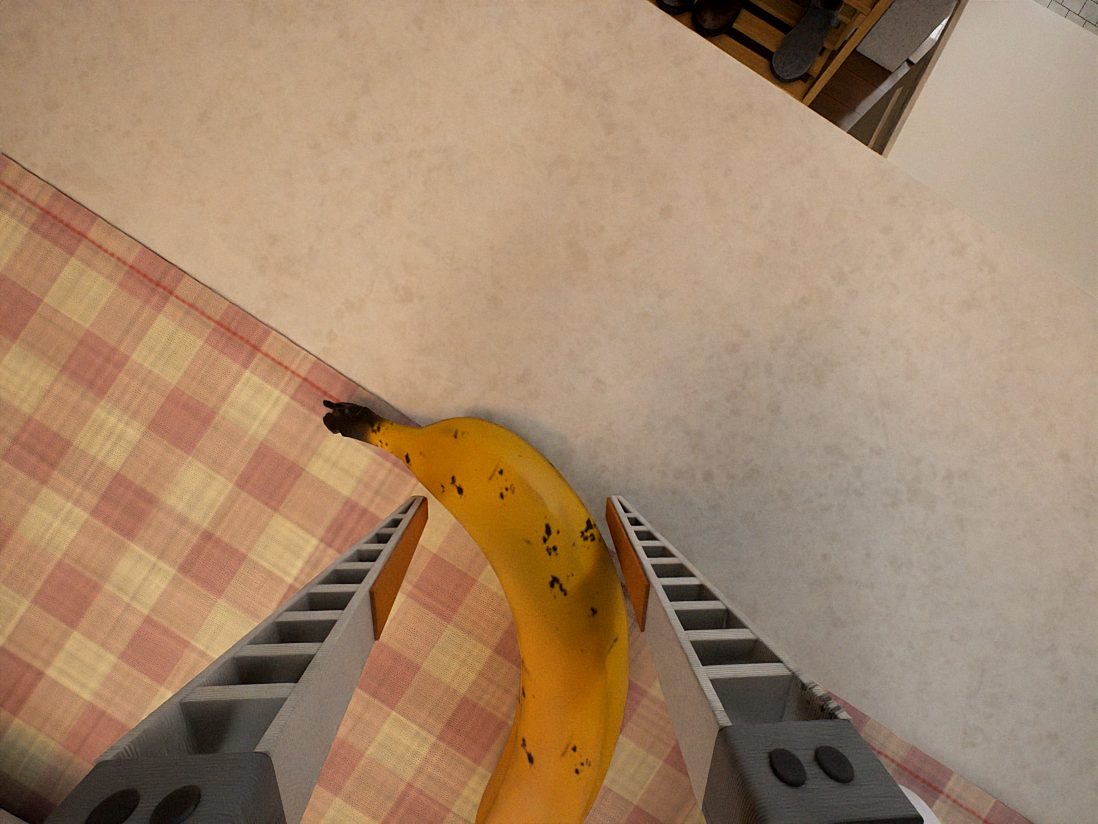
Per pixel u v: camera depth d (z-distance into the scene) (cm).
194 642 14.6
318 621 7.8
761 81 15.1
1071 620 15.2
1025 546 15.2
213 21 14.9
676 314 15.0
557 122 15.0
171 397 14.7
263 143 14.9
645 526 11.9
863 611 15.1
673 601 9.4
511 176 15.0
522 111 15.0
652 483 15.0
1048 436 15.2
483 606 14.8
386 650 14.7
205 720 6.2
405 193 14.9
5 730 14.6
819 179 15.1
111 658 14.6
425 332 14.9
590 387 15.0
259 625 7.5
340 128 14.9
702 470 15.0
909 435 15.1
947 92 40.4
